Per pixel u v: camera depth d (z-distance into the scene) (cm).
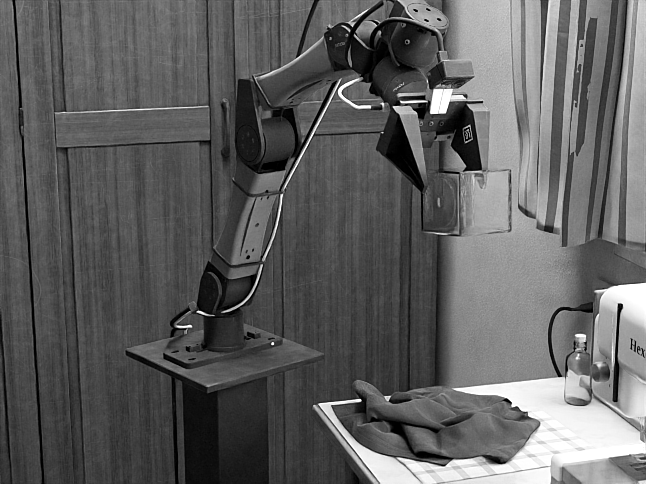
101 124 251.2
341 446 173.5
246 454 207.6
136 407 267.0
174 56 252.3
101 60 248.6
